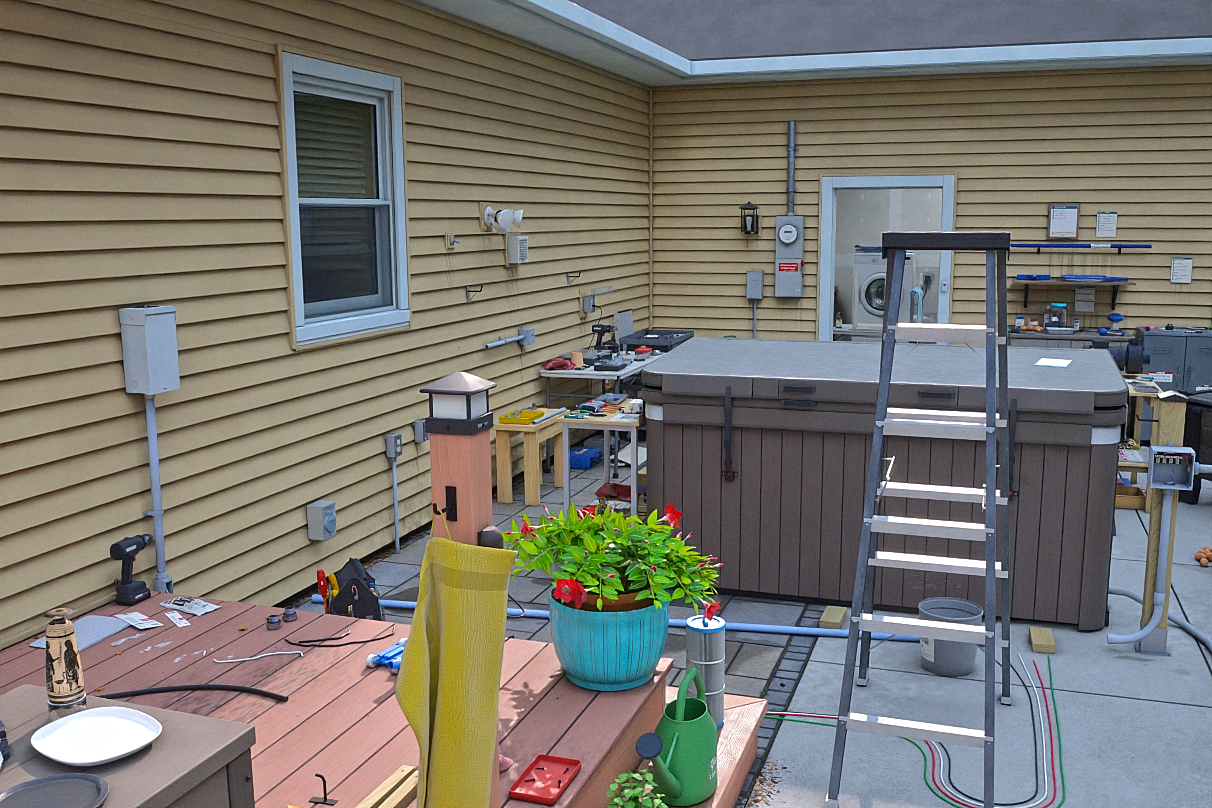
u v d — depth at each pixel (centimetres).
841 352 563.0
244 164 466.3
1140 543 609.0
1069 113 888.0
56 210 373.7
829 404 496.9
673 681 434.0
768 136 969.0
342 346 546.7
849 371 513.7
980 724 393.8
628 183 954.5
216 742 177.0
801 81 951.5
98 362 394.6
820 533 511.3
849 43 899.2
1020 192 909.5
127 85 402.3
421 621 208.1
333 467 542.3
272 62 481.8
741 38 937.8
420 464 626.8
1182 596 523.4
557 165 798.6
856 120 943.0
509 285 730.4
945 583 495.9
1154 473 444.6
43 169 368.1
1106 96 876.0
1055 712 401.4
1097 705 407.7
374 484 580.5
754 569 524.2
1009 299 924.9
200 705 318.6
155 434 416.4
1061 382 478.5
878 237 1397.1
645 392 528.1
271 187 485.2
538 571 569.6
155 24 412.4
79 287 385.9
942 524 334.9
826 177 956.5
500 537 216.0
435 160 624.5
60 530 382.7
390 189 585.0
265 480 492.5
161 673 341.2
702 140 988.4
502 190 712.8
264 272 484.7
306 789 271.3
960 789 349.0
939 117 920.9
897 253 349.5
